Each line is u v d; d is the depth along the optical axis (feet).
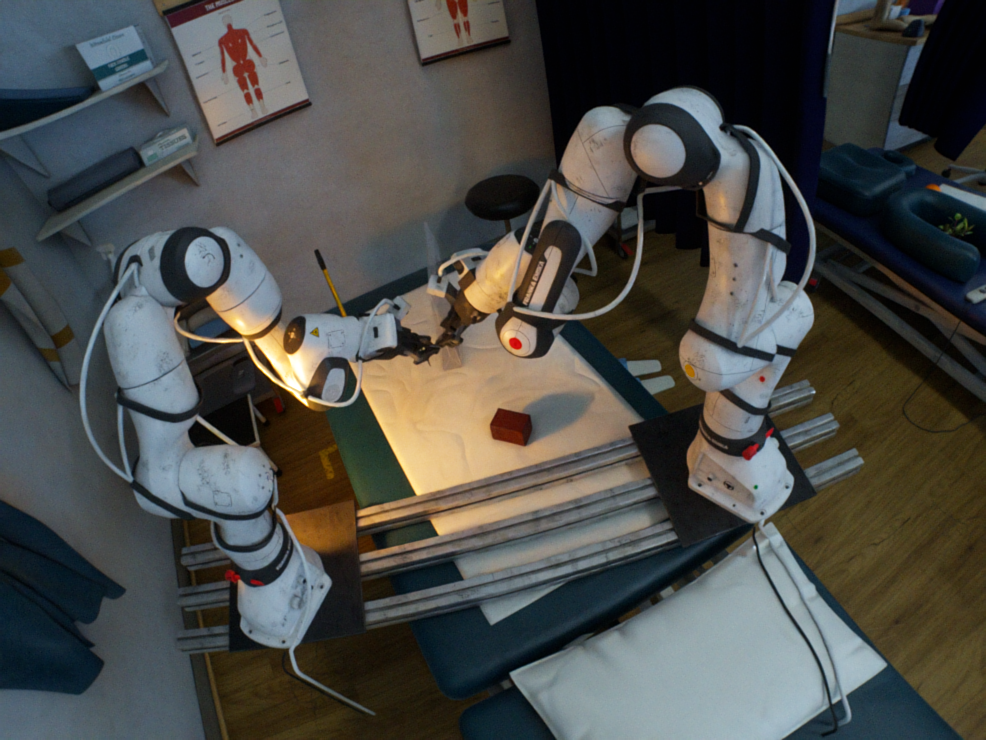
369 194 8.073
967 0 7.214
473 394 4.383
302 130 6.983
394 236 8.713
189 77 5.745
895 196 6.090
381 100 7.229
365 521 3.571
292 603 2.990
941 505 5.130
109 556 4.544
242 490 2.374
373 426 4.334
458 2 6.596
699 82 5.187
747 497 3.077
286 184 7.364
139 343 2.079
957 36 7.472
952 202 5.855
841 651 2.303
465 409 4.289
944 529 4.932
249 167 6.941
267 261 7.945
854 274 7.230
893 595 4.619
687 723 2.207
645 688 2.383
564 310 3.068
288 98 6.478
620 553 3.142
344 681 5.112
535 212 2.624
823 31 3.472
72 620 3.432
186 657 5.000
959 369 5.761
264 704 4.965
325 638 3.000
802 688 2.205
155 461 2.304
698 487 3.297
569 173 2.465
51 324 4.535
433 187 8.484
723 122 2.260
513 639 3.022
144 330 2.091
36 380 4.444
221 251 2.277
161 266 2.085
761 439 2.972
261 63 5.997
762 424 3.013
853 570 4.938
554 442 3.942
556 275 2.667
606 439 3.886
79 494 4.489
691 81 5.192
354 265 8.701
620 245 9.013
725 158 2.050
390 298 5.460
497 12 6.917
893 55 8.846
